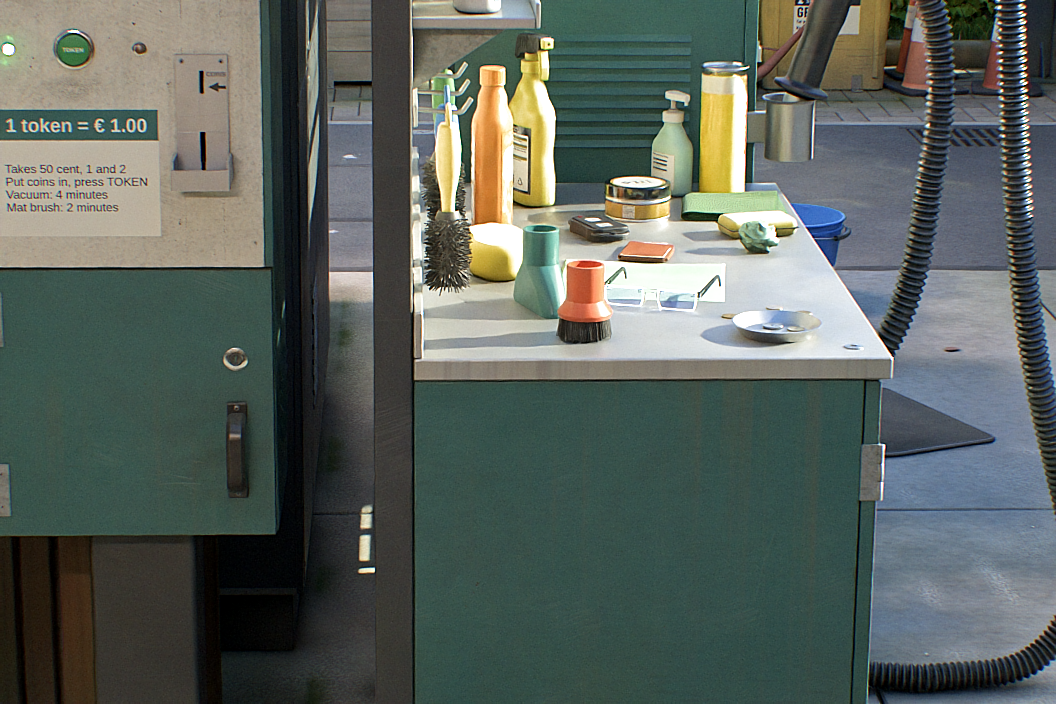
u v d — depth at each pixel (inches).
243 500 134.87
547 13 171.01
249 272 131.80
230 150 130.16
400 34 126.30
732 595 134.50
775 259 151.63
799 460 132.79
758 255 152.56
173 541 139.40
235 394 133.40
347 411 243.02
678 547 133.70
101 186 130.31
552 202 164.70
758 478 132.94
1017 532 212.12
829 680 135.96
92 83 128.99
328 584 199.17
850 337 135.06
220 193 130.69
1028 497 220.73
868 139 375.33
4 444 133.51
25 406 133.05
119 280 131.60
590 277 132.93
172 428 133.71
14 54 128.44
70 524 134.77
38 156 129.78
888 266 300.34
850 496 133.42
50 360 132.49
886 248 309.19
